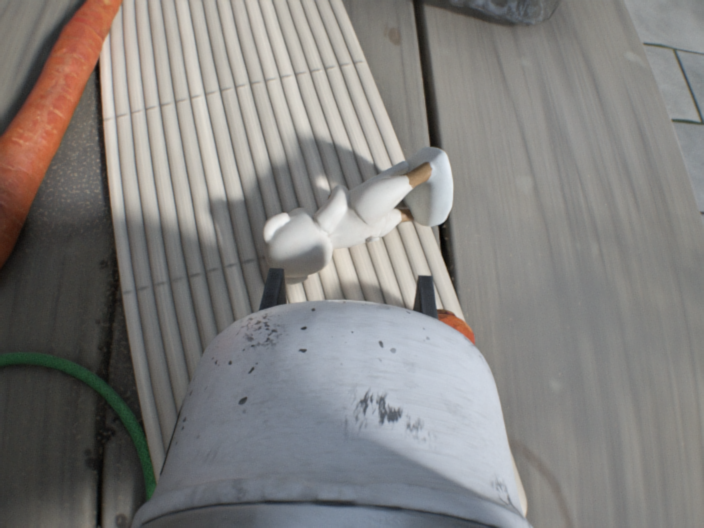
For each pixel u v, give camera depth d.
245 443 0.083
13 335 0.180
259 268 0.190
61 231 0.197
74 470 0.165
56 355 0.179
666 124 0.236
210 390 0.099
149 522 0.070
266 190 0.202
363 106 0.219
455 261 0.203
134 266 0.188
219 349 0.108
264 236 0.172
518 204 0.213
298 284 0.189
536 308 0.198
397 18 0.247
